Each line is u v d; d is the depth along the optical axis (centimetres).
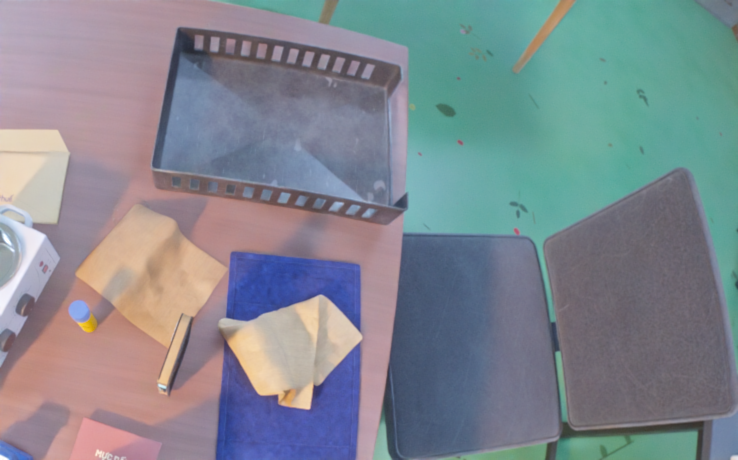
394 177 72.1
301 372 65.7
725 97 164.5
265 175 71.8
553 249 94.9
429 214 150.2
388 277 69.5
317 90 74.4
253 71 75.0
